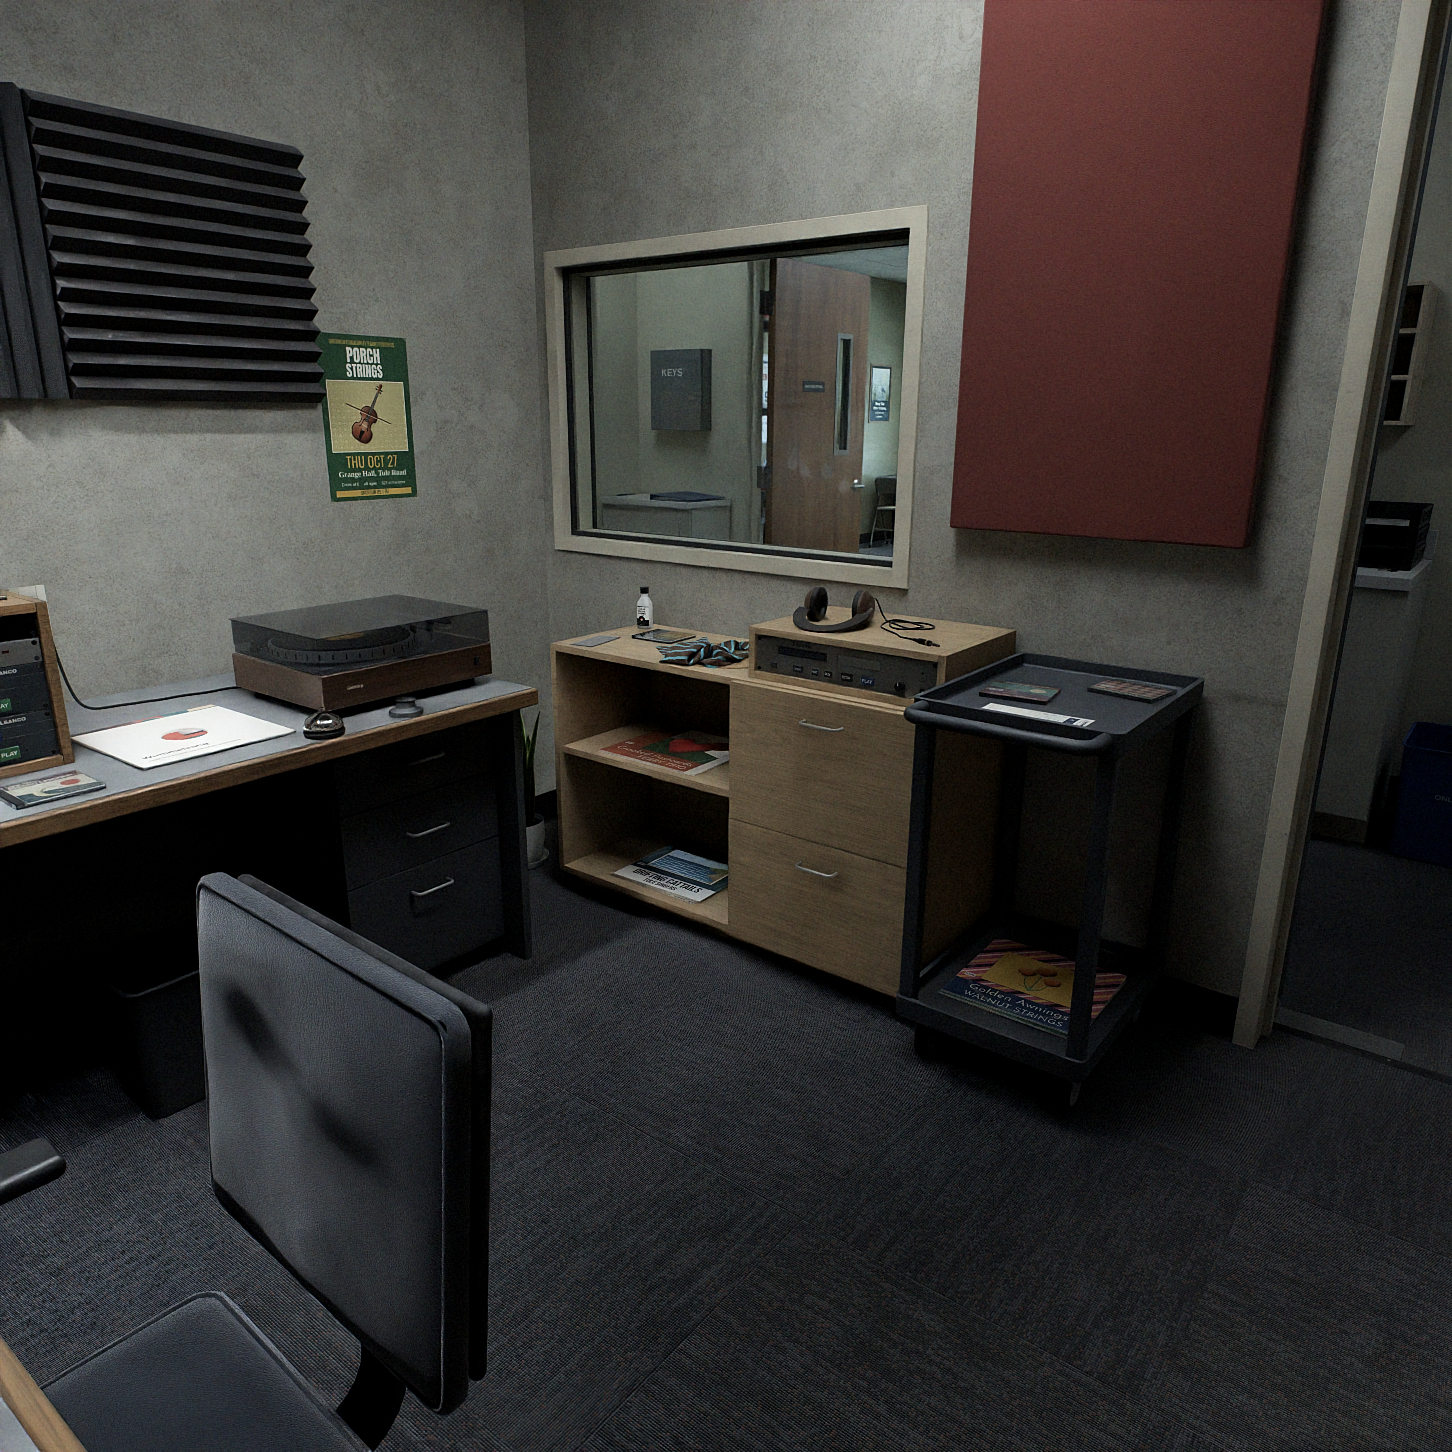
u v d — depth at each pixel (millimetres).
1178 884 2438
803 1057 2363
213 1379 1035
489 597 3337
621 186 2972
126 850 2448
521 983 2662
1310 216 2000
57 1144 2066
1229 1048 2408
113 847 2424
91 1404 1003
